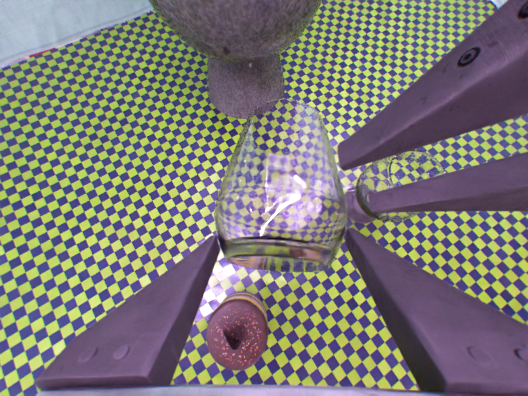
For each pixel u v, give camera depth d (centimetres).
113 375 6.2
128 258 35.9
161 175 39.8
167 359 7.2
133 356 6.7
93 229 37.1
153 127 42.4
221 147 41.5
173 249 36.4
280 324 33.7
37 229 36.9
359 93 45.4
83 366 6.6
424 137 7.1
